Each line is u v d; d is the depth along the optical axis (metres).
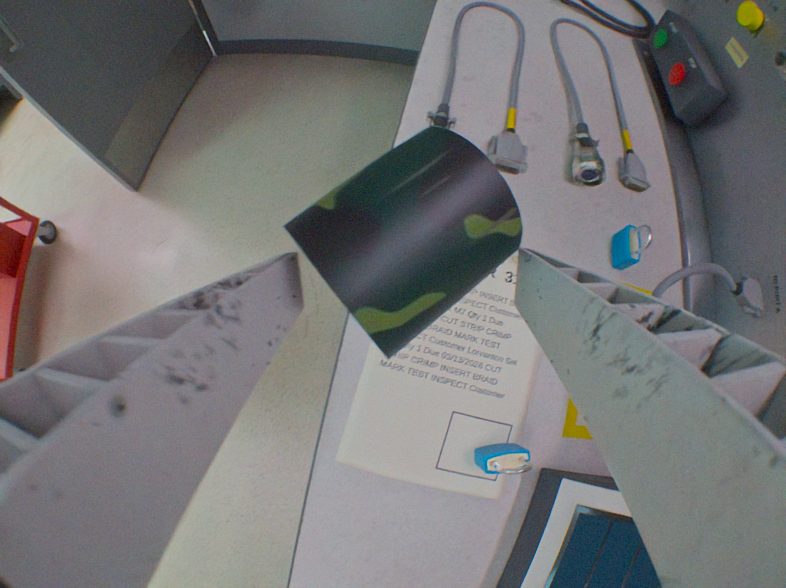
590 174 0.288
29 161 1.335
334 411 0.252
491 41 0.359
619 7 0.423
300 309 0.102
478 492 0.237
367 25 1.238
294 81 1.401
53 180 1.287
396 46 1.333
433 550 0.224
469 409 0.253
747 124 0.212
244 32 1.321
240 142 1.310
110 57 0.823
